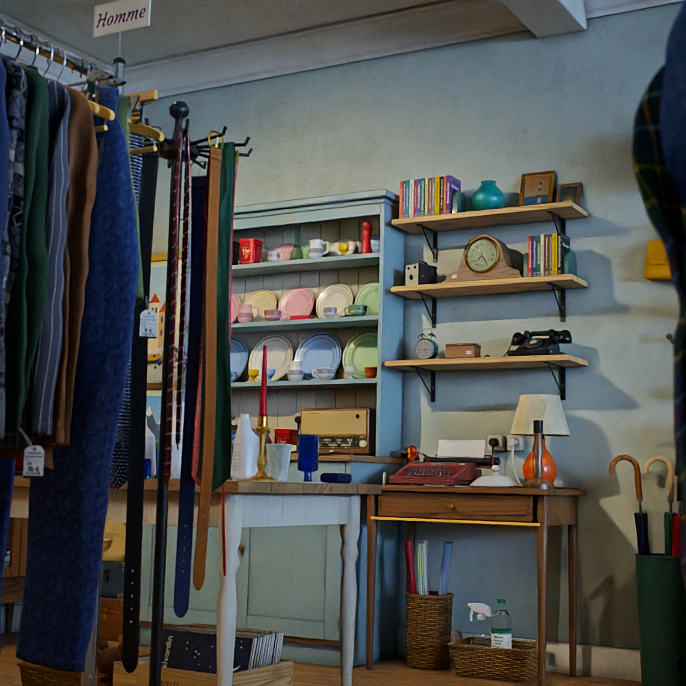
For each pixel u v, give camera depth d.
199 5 5.280
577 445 4.764
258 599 4.870
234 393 5.615
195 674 3.021
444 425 5.074
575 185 4.888
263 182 5.717
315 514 3.318
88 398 2.020
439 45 5.297
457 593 4.951
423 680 4.416
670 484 4.501
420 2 5.189
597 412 4.739
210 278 2.413
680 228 1.053
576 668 4.643
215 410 2.387
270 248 5.610
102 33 2.418
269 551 4.871
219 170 2.444
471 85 5.204
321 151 5.566
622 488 4.651
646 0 4.818
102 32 2.418
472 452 4.777
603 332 4.766
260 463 3.304
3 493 2.110
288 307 5.494
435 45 5.306
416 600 4.703
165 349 2.481
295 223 5.330
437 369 5.058
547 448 4.827
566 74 4.981
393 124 5.384
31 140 1.834
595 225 4.837
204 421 2.365
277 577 4.836
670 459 4.569
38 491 2.051
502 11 5.103
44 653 2.003
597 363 4.763
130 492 2.326
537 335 4.786
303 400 5.414
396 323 5.152
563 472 4.781
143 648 5.073
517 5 4.716
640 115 1.055
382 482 4.978
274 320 5.367
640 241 4.733
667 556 4.279
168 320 2.487
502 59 5.142
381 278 5.060
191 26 5.527
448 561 4.719
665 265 4.594
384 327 5.050
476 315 5.059
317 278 5.455
